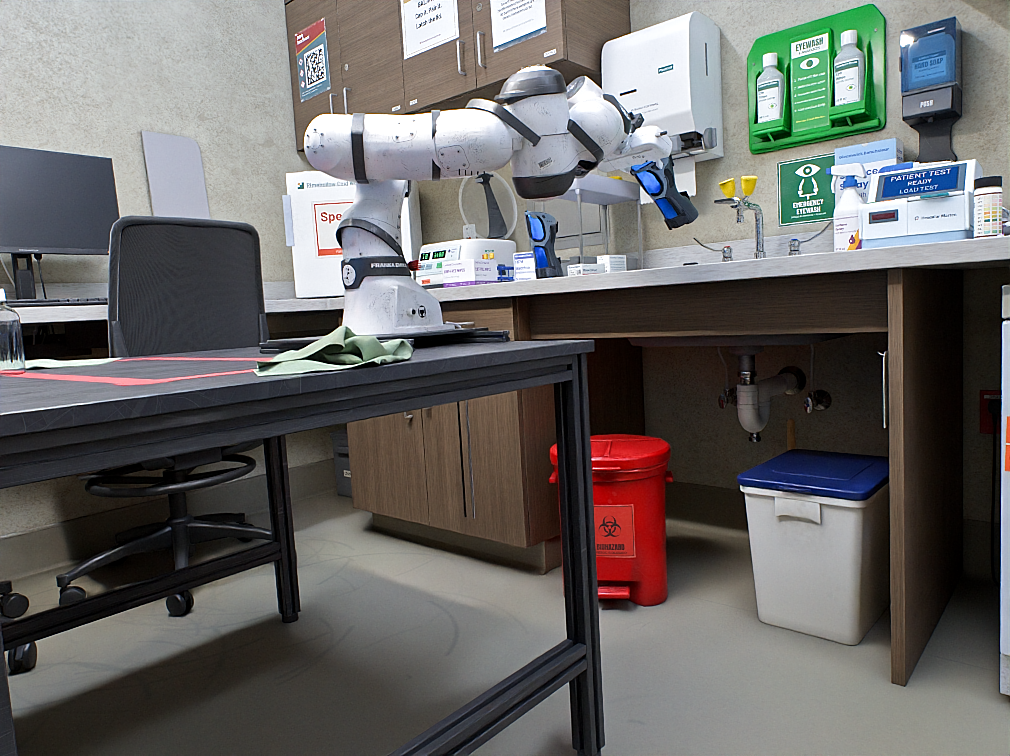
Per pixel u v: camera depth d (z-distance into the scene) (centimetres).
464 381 95.6
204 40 273.2
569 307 190.4
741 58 214.4
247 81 286.9
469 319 205.4
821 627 158.6
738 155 218.1
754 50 210.4
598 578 182.0
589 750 118.9
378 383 83.4
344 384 78.6
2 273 224.9
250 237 209.8
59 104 236.2
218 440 68.8
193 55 270.1
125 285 185.1
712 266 151.6
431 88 246.3
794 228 209.4
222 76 278.9
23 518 230.3
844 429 206.2
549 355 106.5
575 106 121.7
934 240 141.8
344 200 263.0
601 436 205.2
